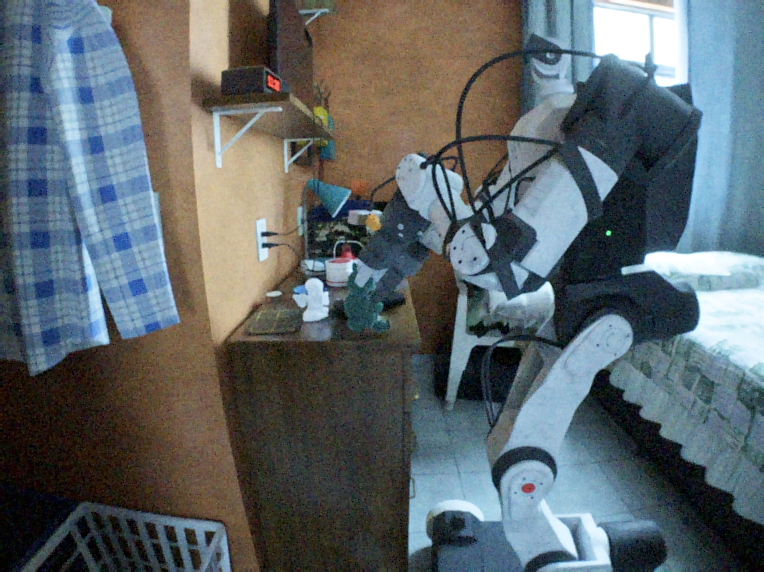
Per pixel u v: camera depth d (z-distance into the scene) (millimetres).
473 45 2226
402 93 2302
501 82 2278
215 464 918
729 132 2179
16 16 473
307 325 953
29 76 498
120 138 600
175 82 706
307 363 888
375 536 1017
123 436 905
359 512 995
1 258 592
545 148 593
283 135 1323
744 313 1468
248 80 766
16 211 521
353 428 929
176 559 1017
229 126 922
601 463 1630
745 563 944
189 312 821
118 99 583
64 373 865
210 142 818
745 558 958
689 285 697
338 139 2371
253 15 1038
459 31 2206
